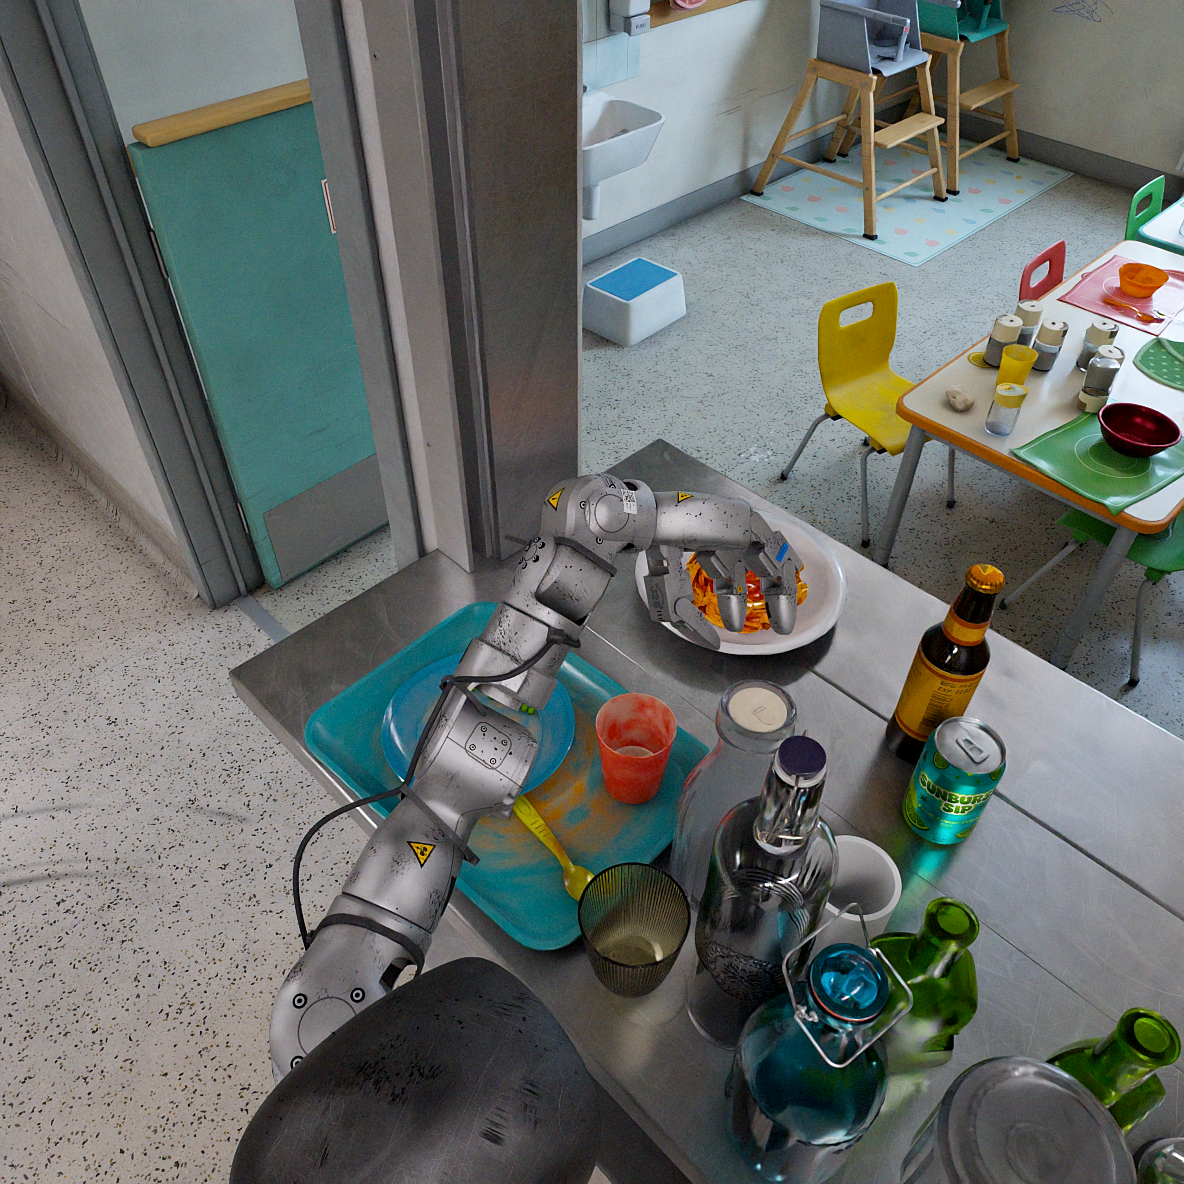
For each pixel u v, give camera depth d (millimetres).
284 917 1800
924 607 1105
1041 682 1028
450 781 623
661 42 3362
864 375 2582
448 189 849
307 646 1052
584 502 660
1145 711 2169
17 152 1705
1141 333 2359
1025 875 868
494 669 635
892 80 4507
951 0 3589
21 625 2313
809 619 1070
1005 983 799
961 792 824
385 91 791
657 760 853
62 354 2206
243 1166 358
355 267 1032
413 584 1121
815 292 3520
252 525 2255
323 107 924
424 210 835
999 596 2422
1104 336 2162
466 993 393
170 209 1740
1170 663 2271
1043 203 4093
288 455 2214
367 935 581
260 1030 1656
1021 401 1988
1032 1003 787
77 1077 1599
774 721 687
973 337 3309
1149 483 1938
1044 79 4245
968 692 872
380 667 1005
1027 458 1988
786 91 3991
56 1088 1587
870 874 787
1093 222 3967
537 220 912
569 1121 370
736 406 2999
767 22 3695
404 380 1104
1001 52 4157
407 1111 348
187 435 2042
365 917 585
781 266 3661
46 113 1571
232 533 2273
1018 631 2338
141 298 1824
